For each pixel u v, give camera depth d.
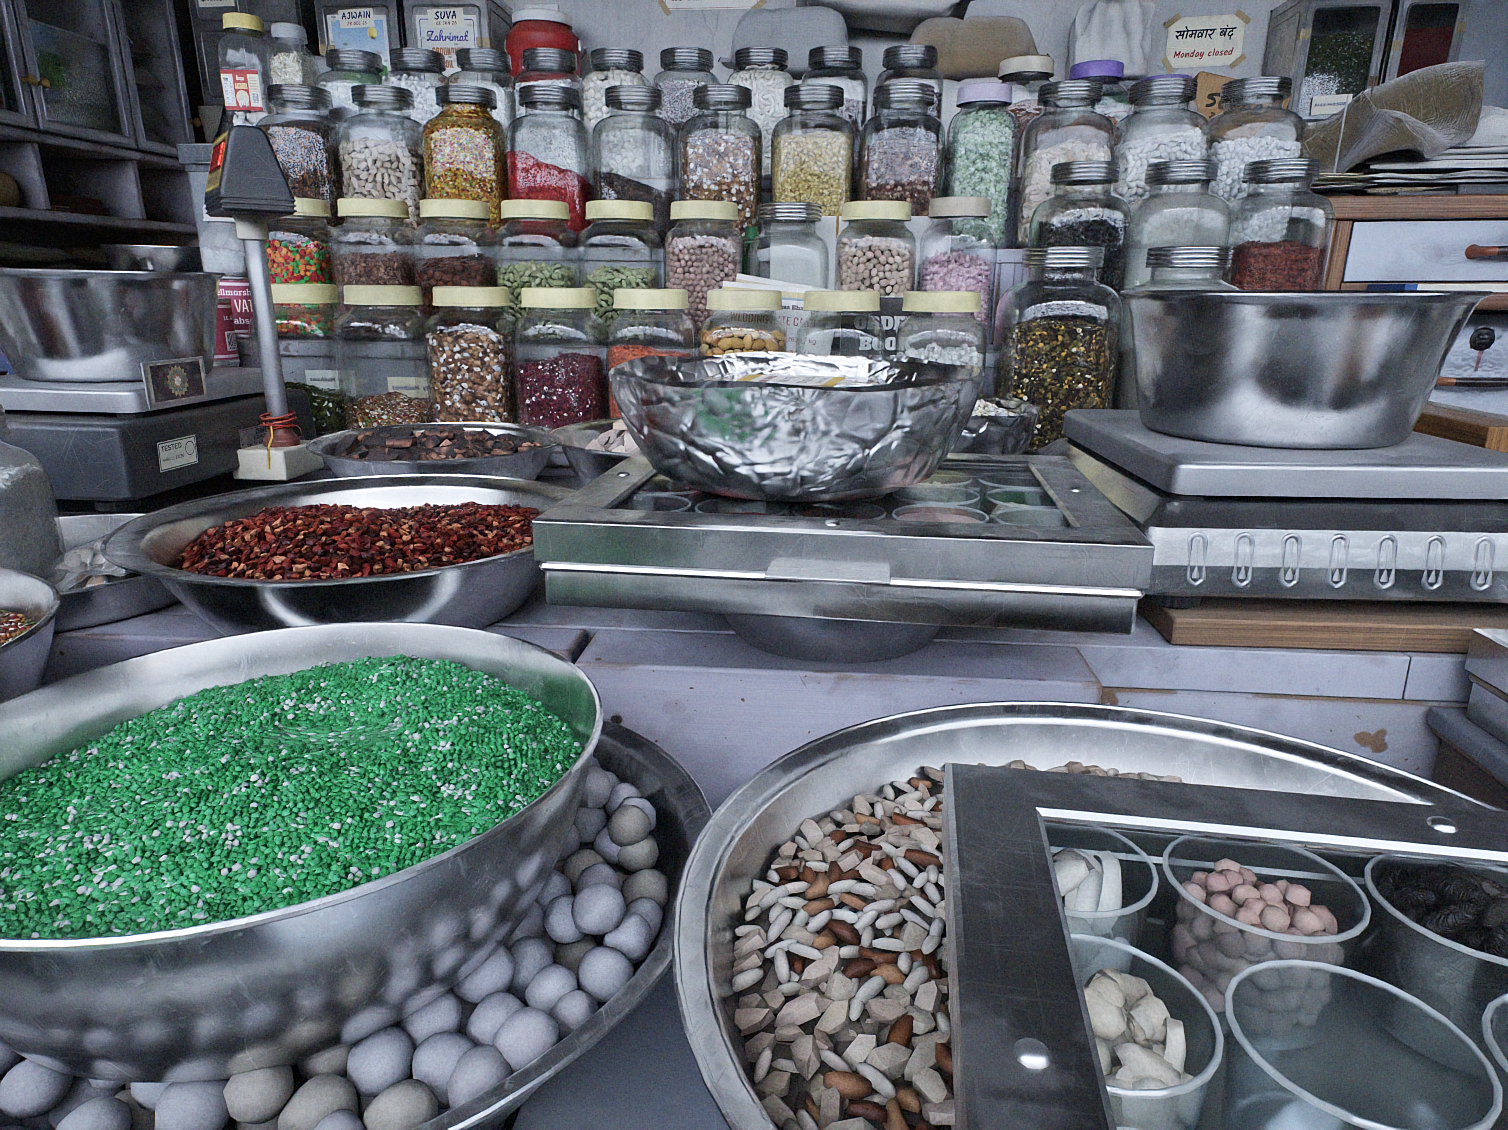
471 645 0.496
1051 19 2.852
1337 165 1.428
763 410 0.474
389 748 0.395
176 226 2.710
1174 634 0.603
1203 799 0.322
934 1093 0.310
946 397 0.501
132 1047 0.289
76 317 0.851
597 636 0.612
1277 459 0.603
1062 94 1.294
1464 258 1.267
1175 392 0.669
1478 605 0.629
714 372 0.659
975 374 0.558
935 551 0.462
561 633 0.616
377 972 0.306
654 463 0.544
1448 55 2.602
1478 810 0.319
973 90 1.310
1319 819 0.312
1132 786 0.330
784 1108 0.303
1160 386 0.681
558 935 0.394
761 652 0.587
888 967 0.358
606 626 0.630
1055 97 1.300
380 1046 0.331
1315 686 0.600
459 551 0.619
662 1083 0.399
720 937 0.365
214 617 0.563
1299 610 0.616
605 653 0.584
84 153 2.444
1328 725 0.607
